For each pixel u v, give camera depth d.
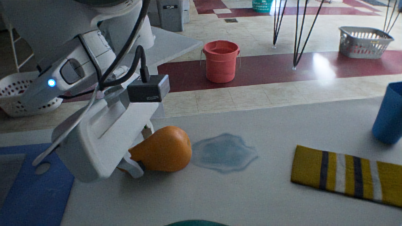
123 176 0.340
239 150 0.373
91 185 0.328
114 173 0.344
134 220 0.285
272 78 2.142
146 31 0.704
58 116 1.782
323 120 0.426
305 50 2.635
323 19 3.637
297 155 0.353
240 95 1.935
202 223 0.278
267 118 0.436
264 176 0.333
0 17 3.723
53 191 0.313
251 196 0.308
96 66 0.251
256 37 2.985
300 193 0.308
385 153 0.354
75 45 0.242
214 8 4.225
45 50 0.235
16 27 0.231
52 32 0.233
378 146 0.368
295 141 0.386
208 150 0.375
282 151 0.369
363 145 0.371
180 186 0.324
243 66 2.348
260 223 0.278
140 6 0.655
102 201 0.307
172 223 0.280
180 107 1.826
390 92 0.331
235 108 1.795
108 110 0.279
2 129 1.672
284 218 0.281
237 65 2.369
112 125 0.276
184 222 0.279
